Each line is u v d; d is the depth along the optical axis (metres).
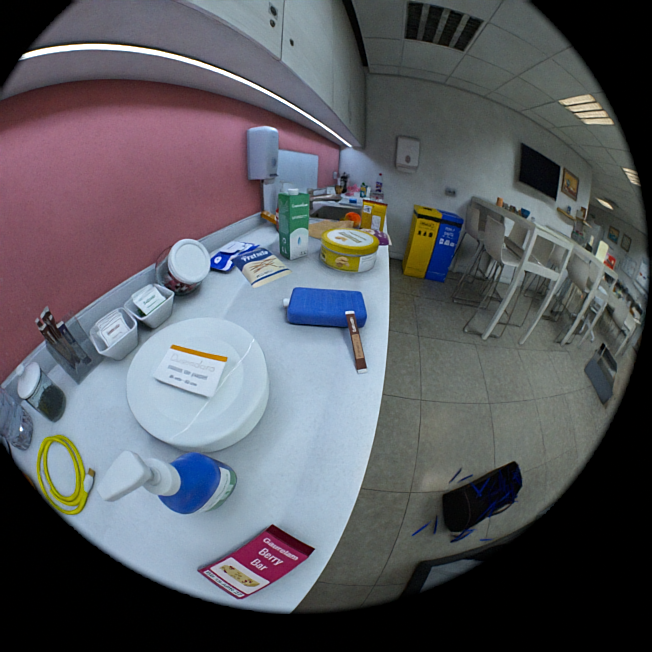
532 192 1.338
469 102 1.305
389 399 0.957
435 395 0.915
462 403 0.804
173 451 0.147
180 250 0.386
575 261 0.696
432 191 2.079
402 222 2.419
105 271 0.327
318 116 0.904
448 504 0.249
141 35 0.094
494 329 1.308
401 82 1.568
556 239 0.627
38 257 0.148
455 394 0.879
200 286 0.495
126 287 0.378
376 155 2.168
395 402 0.932
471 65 0.734
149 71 0.220
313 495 0.122
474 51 0.523
